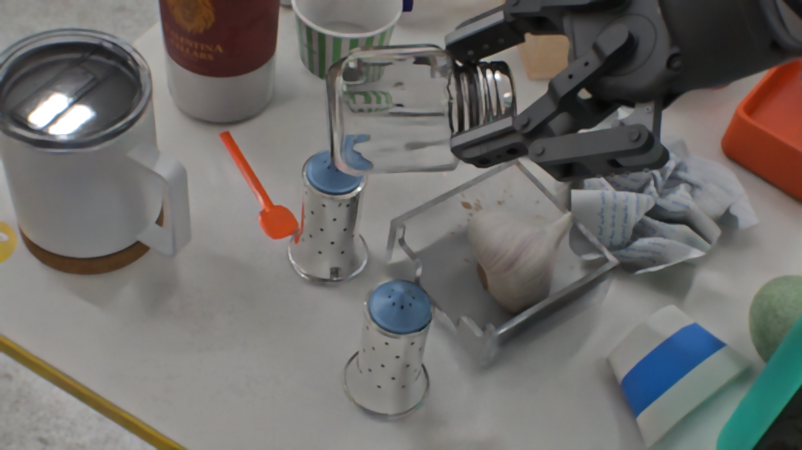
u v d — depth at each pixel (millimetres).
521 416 650
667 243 712
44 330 646
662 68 490
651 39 499
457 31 569
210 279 682
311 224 660
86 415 1432
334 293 687
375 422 635
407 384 626
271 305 676
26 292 660
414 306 584
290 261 694
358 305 684
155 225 673
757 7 458
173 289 674
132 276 676
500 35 564
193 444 613
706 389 663
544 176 769
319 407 637
